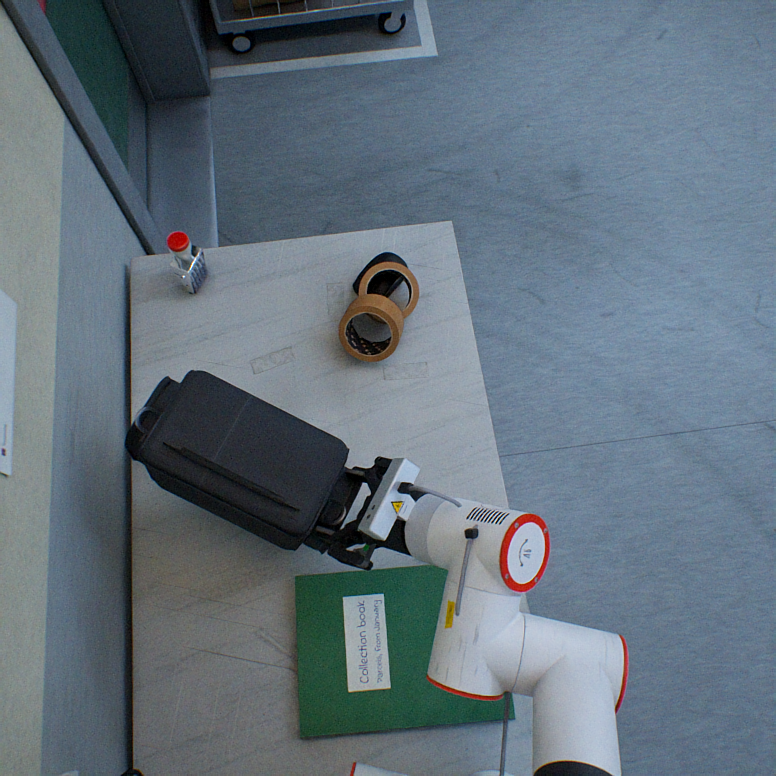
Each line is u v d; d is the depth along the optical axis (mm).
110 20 2178
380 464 921
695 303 2214
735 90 2519
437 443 1167
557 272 2256
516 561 714
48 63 1015
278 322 1248
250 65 2569
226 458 893
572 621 1876
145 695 1031
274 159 2419
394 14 2530
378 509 770
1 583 742
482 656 706
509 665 704
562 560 1933
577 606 1890
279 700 1028
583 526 1966
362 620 1052
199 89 2484
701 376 2126
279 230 2316
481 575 717
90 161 1192
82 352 1048
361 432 1174
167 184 2378
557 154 2422
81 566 948
